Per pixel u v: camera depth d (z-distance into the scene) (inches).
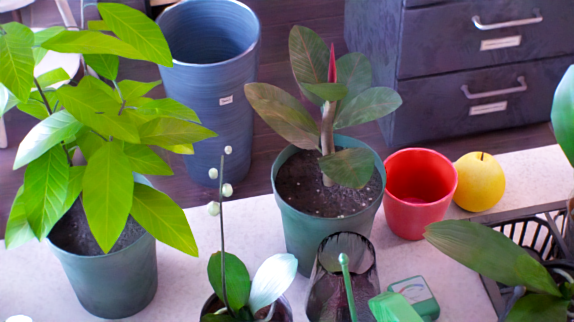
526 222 51.45
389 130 94.67
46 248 53.23
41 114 42.82
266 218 54.55
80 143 41.54
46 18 113.09
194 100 84.05
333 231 47.20
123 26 42.97
